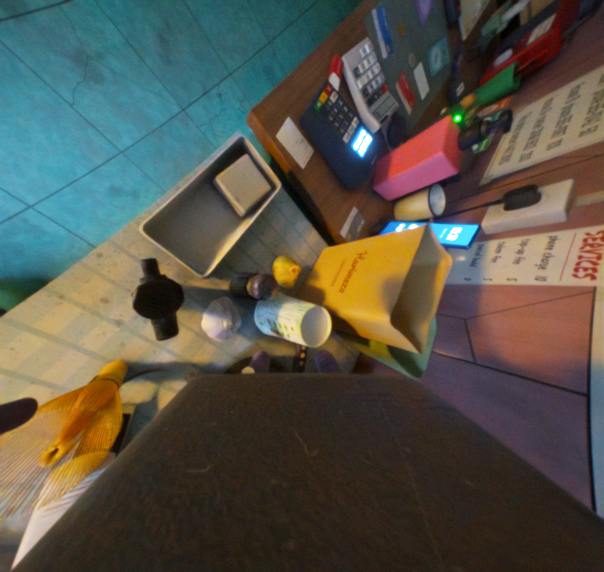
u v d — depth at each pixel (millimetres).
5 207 692
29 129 724
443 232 390
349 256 304
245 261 298
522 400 267
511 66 631
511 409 267
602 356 256
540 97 627
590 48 631
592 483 218
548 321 298
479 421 276
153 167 890
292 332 226
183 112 959
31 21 745
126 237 225
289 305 247
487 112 628
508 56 680
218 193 274
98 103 811
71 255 757
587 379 252
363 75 417
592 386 247
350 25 418
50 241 733
